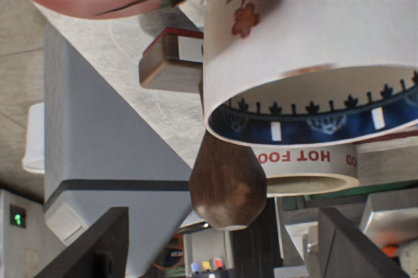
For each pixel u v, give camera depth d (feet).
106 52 0.912
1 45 7.090
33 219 14.050
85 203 5.249
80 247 0.386
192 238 10.609
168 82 0.854
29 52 7.336
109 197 5.346
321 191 1.587
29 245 13.679
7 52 7.280
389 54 0.462
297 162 1.347
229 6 0.518
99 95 5.576
